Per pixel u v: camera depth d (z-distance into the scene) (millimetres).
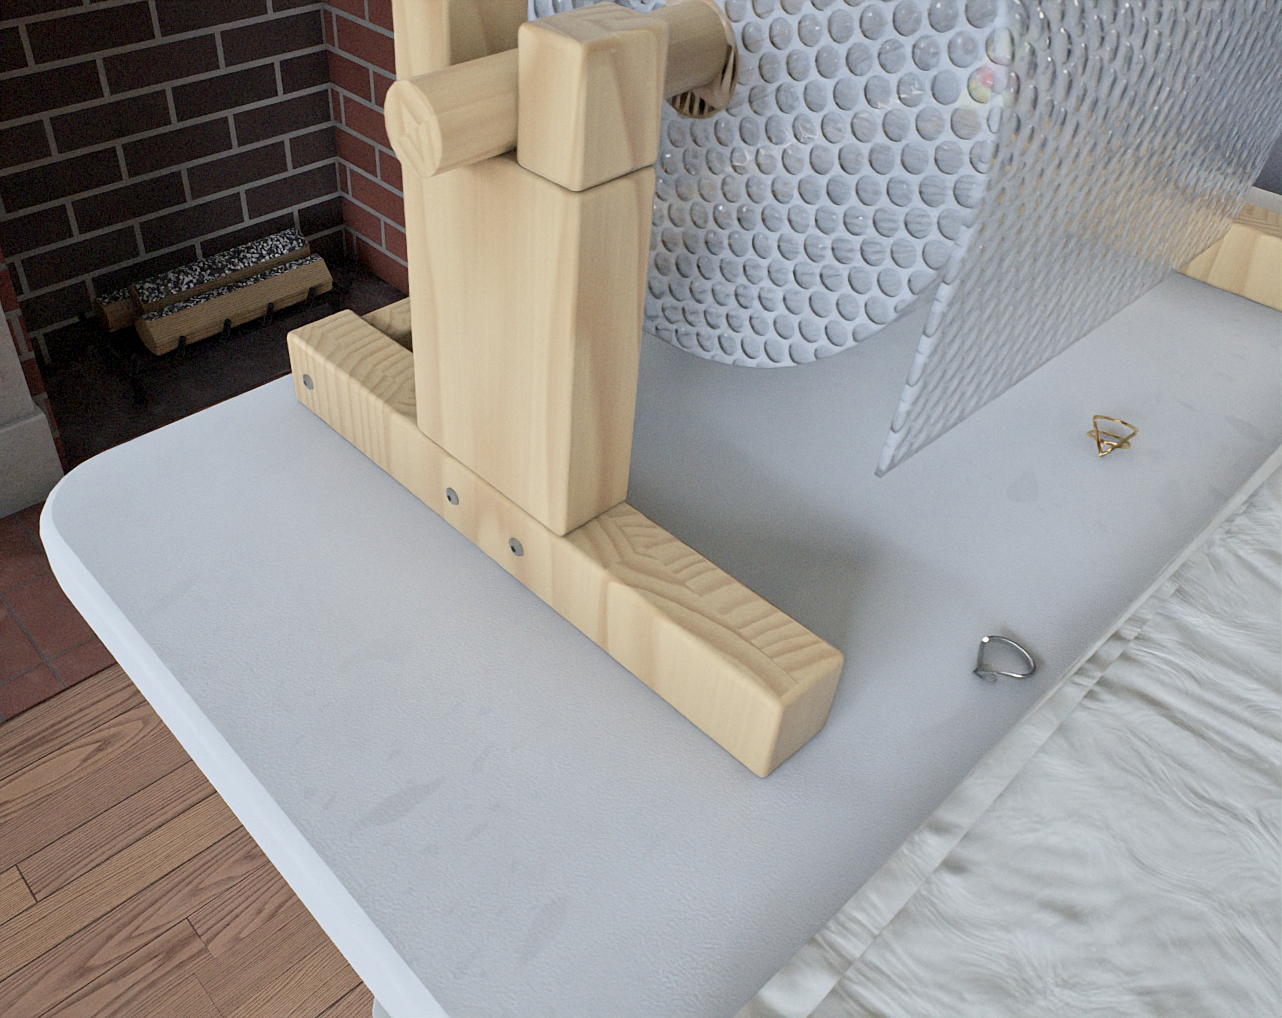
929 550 457
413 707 391
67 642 1400
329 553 452
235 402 533
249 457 500
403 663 407
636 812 359
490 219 354
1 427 1522
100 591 434
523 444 394
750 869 343
